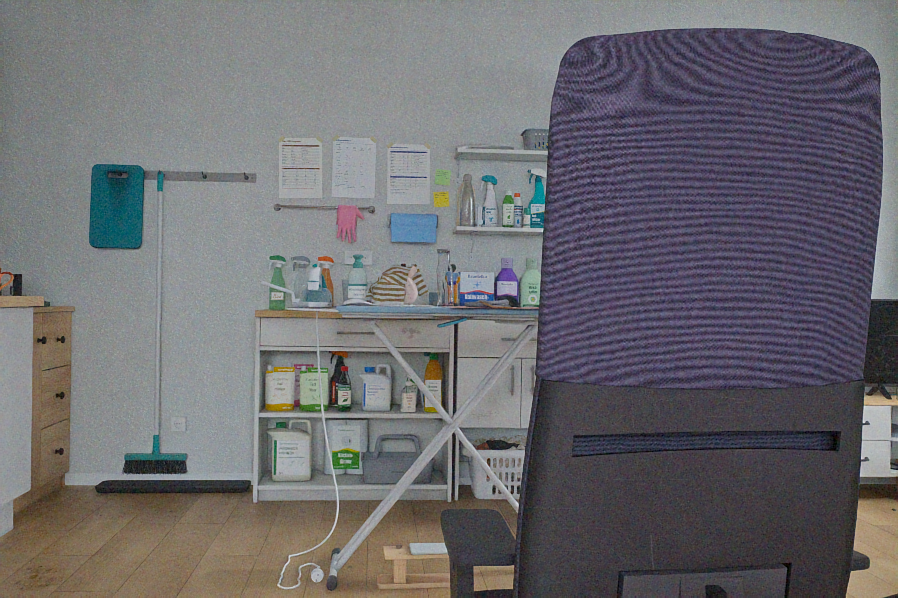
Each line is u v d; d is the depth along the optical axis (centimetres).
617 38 104.2
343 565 303.0
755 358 105.4
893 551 331.4
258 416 392.6
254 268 429.3
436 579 284.6
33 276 420.6
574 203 103.5
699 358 104.1
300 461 402.8
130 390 424.6
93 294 423.0
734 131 105.0
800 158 106.9
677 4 446.6
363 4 433.3
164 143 425.5
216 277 427.8
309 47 431.1
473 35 437.9
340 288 432.9
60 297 421.7
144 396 425.2
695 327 103.7
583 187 103.3
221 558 308.9
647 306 103.4
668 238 103.2
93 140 422.7
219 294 428.0
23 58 419.8
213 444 428.0
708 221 103.7
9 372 321.7
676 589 109.3
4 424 318.1
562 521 108.4
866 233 111.4
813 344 108.1
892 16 456.2
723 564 109.9
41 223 420.8
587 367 105.1
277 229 430.2
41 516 362.3
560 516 108.4
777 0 451.0
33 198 420.5
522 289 429.9
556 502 108.2
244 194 428.8
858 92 111.1
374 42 433.8
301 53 430.8
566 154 103.5
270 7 429.5
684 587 108.9
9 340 321.3
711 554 109.4
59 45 421.2
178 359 426.5
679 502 107.7
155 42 425.0
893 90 456.4
